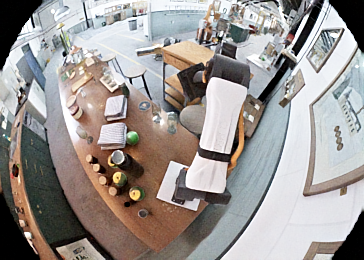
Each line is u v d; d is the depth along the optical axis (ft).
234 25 11.808
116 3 14.491
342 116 0.508
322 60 1.153
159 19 9.158
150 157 2.172
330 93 0.827
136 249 3.138
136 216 1.632
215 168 0.570
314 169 0.743
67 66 3.555
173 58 4.012
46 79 7.515
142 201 1.781
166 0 7.360
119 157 1.202
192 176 0.579
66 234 1.651
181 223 1.672
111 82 2.935
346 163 0.308
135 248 3.156
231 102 0.573
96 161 1.925
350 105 0.363
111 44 10.749
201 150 0.580
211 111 0.589
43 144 3.701
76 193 3.761
